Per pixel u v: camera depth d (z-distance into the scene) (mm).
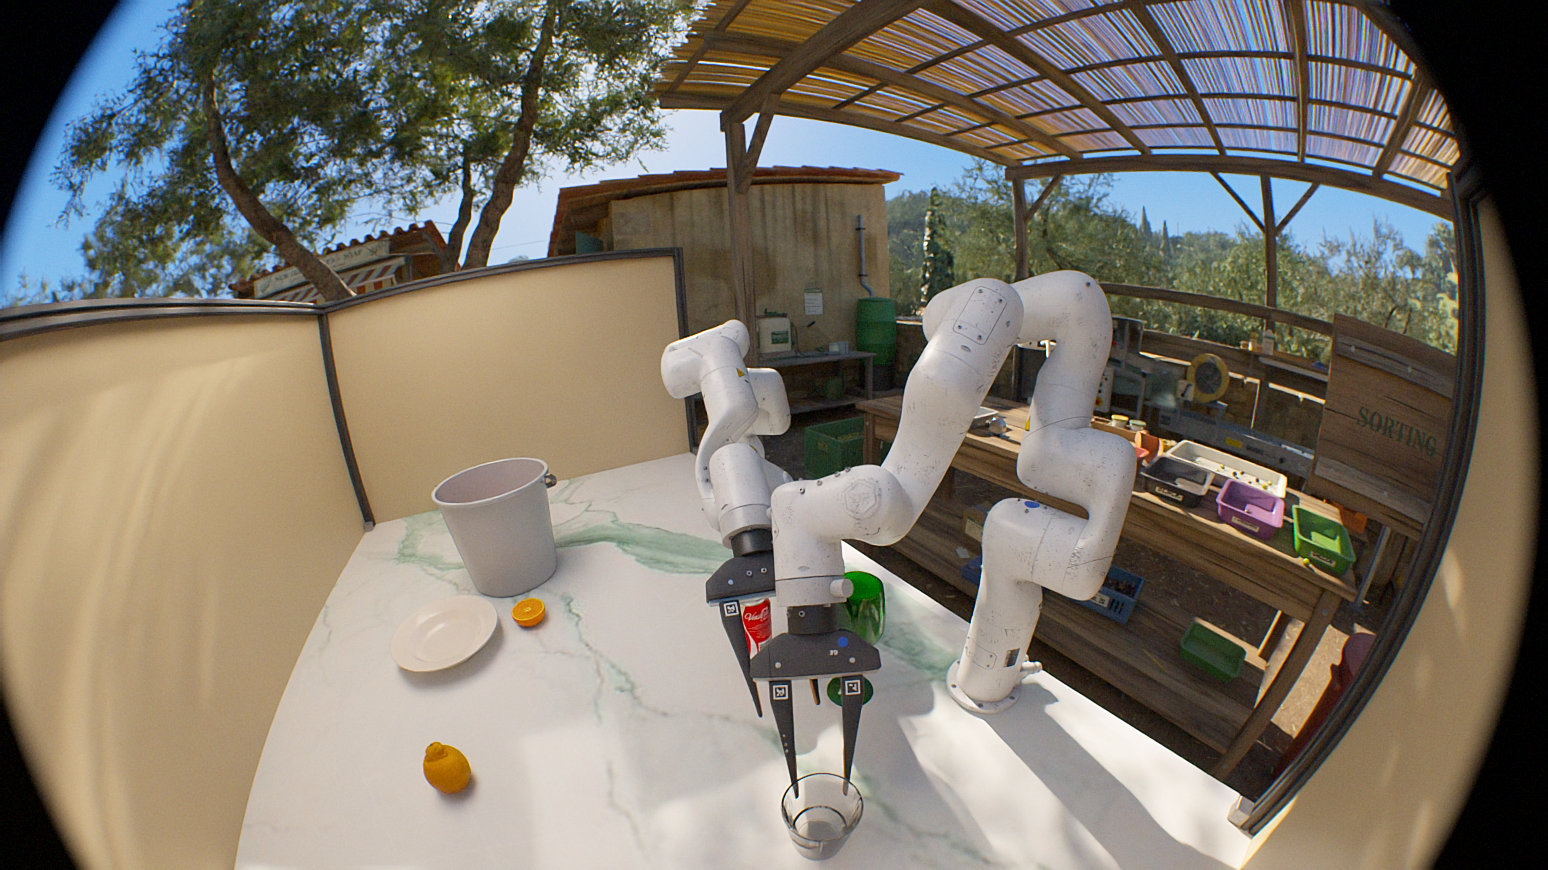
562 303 1382
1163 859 243
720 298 4479
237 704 346
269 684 463
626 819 436
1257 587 634
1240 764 704
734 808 456
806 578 445
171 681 207
